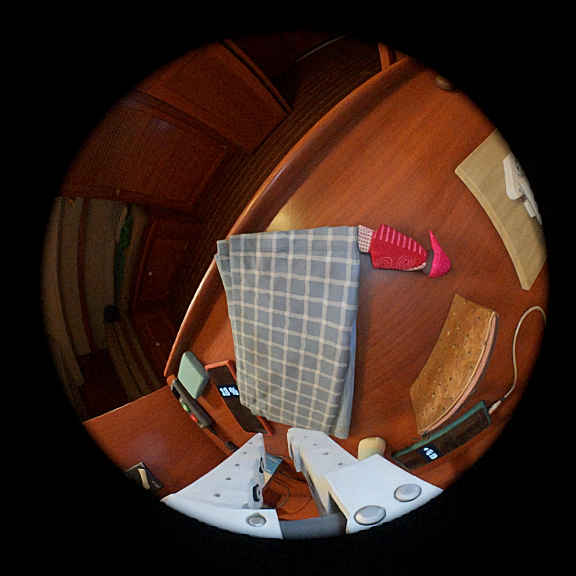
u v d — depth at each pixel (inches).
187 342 11.47
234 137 35.08
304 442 2.36
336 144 6.30
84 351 37.98
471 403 4.43
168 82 12.08
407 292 5.89
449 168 4.47
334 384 6.43
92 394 30.45
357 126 5.77
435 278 5.38
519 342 3.29
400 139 5.13
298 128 37.66
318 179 6.83
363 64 24.95
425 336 5.65
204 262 54.36
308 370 7.06
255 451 2.10
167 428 11.06
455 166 4.31
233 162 47.00
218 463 11.26
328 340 6.45
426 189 5.11
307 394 7.19
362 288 6.58
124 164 22.50
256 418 9.11
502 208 3.22
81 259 31.25
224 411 10.98
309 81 33.63
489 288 4.29
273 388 7.91
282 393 7.73
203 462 10.41
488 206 3.64
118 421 7.52
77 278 34.20
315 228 6.71
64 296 28.40
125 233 32.72
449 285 5.14
